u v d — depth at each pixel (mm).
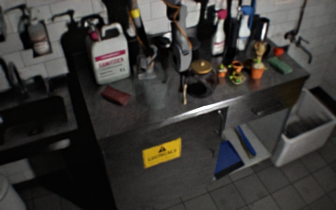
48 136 1303
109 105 1363
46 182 2080
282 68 1522
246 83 1464
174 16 1173
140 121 1288
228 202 1966
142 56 1389
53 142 1332
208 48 1695
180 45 1218
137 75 1497
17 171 1898
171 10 1181
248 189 2034
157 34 1622
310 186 2022
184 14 1184
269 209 1911
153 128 1301
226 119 1494
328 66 2510
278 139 1931
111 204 1970
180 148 1501
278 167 2158
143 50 1398
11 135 1468
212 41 1584
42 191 2035
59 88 1546
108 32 1383
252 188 2038
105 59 1376
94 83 1480
